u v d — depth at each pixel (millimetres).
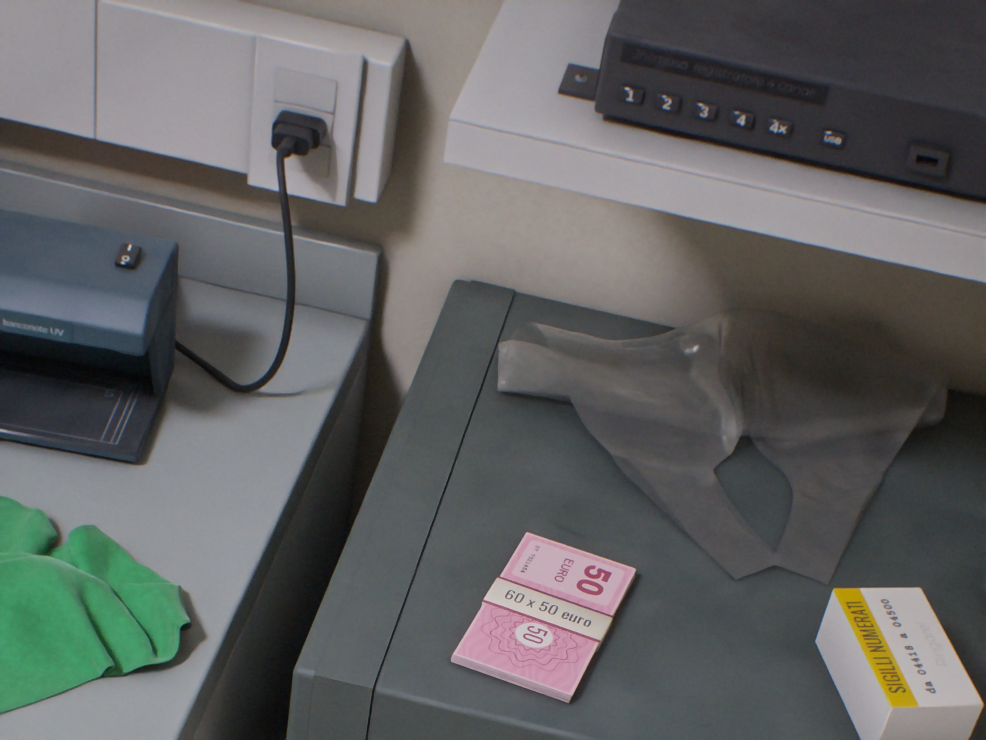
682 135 1140
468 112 1123
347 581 1218
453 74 1415
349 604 1201
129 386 1409
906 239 1111
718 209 1122
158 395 1406
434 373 1410
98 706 1174
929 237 1108
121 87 1419
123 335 1303
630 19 1114
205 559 1293
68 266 1319
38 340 1414
